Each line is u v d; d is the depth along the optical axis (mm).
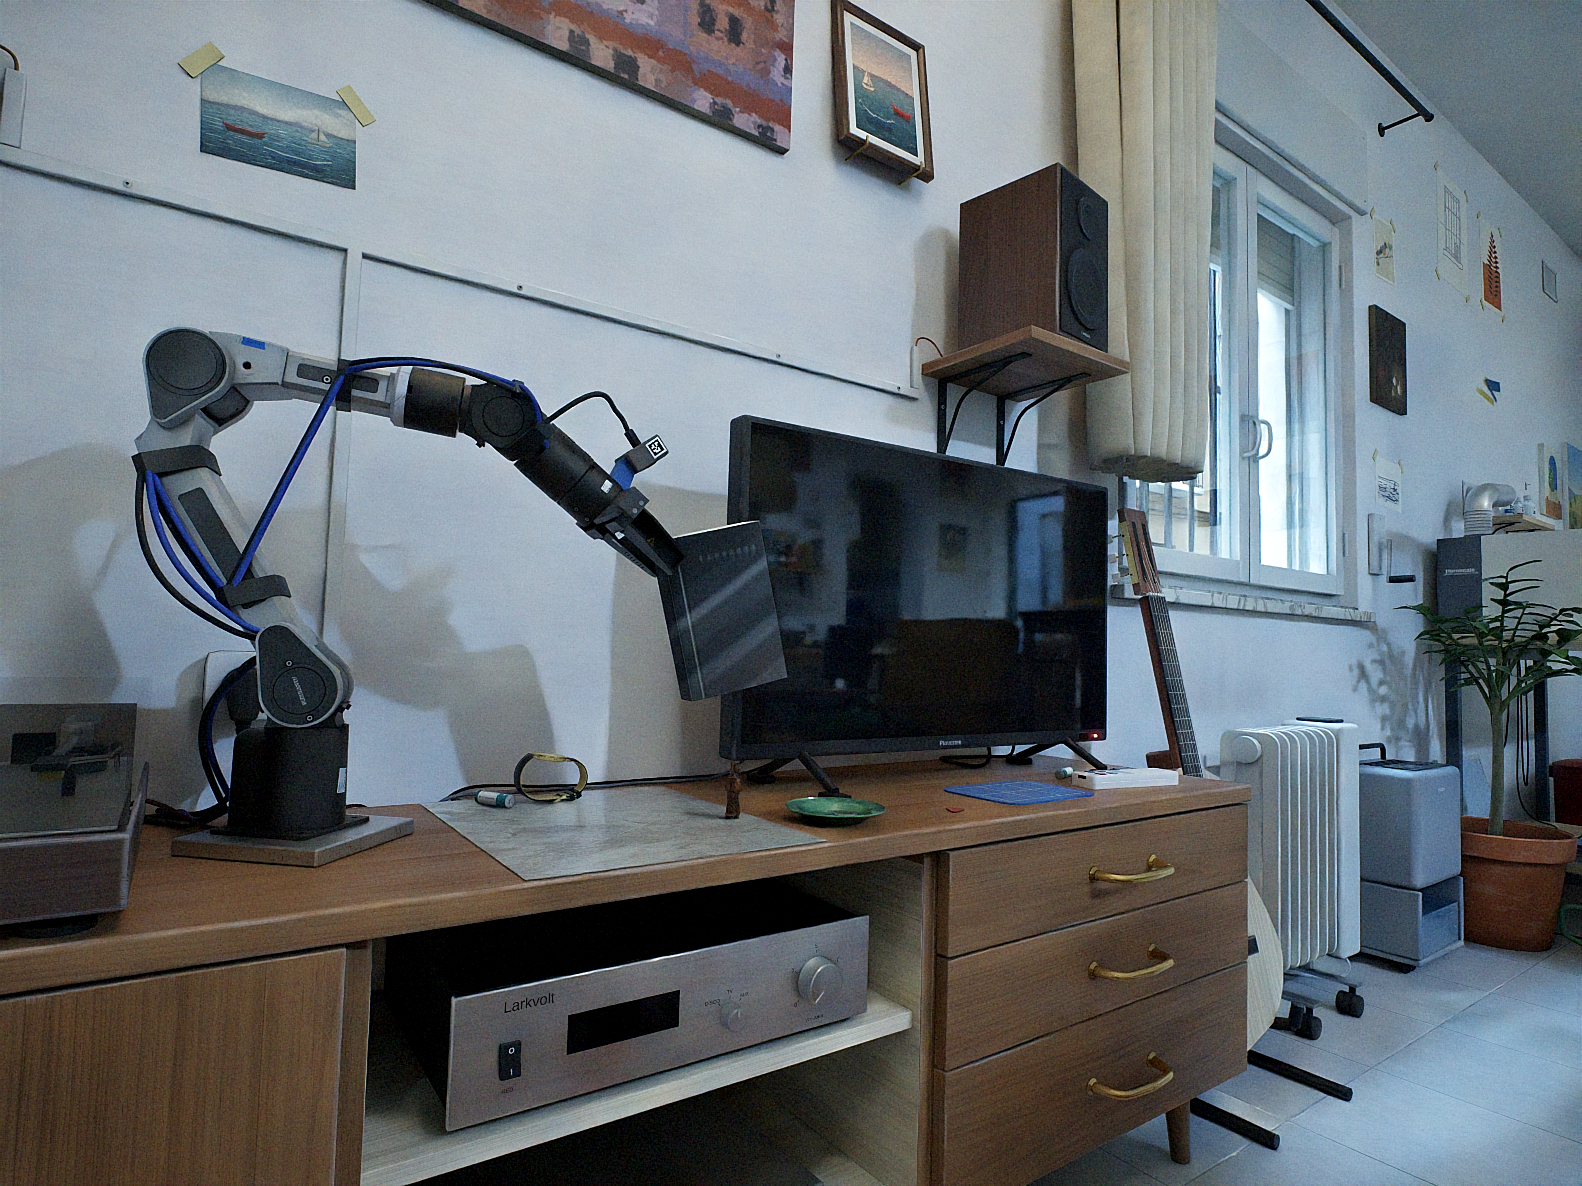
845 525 1153
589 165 1156
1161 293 1603
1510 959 2181
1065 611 1394
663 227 1219
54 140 831
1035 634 1352
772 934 825
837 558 1144
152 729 862
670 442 1214
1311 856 1846
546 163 1122
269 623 731
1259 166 2337
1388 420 2687
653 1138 921
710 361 1257
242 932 547
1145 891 1123
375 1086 730
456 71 1058
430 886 638
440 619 1027
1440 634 2716
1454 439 3022
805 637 1111
